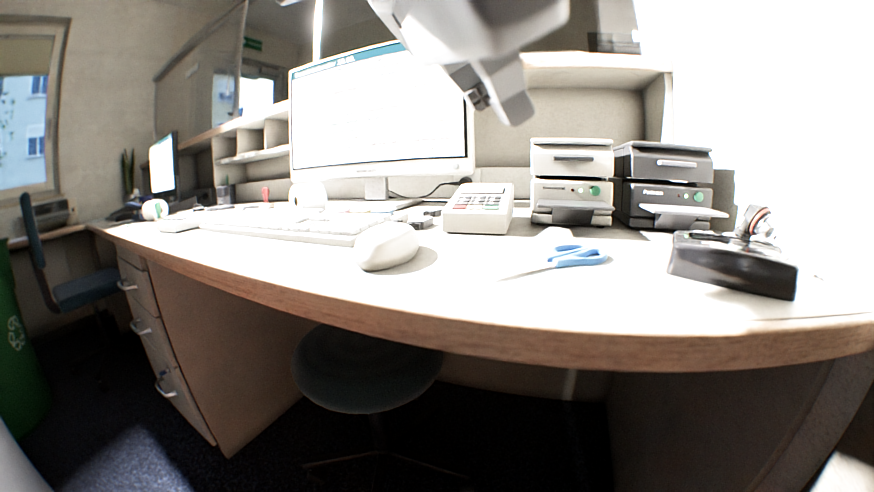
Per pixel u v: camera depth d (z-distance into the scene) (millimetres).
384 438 648
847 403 72
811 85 132
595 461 669
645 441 476
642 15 582
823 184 140
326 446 772
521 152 855
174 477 489
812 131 146
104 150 1255
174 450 586
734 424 217
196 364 602
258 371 811
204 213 540
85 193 1147
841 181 114
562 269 244
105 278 856
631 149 376
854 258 99
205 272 284
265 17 2204
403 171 695
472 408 970
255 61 2482
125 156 1437
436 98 634
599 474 620
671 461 339
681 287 183
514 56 126
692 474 263
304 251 326
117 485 351
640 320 150
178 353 555
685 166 331
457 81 208
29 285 676
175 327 556
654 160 358
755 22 192
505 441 806
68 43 732
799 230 180
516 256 288
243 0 1016
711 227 394
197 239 411
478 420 909
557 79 691
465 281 228
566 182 411
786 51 155
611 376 884
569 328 153
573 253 266
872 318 63
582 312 166
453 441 820
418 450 784
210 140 1170
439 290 212
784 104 184
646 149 369
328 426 861
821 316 96
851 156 97
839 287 115
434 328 182
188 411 607
